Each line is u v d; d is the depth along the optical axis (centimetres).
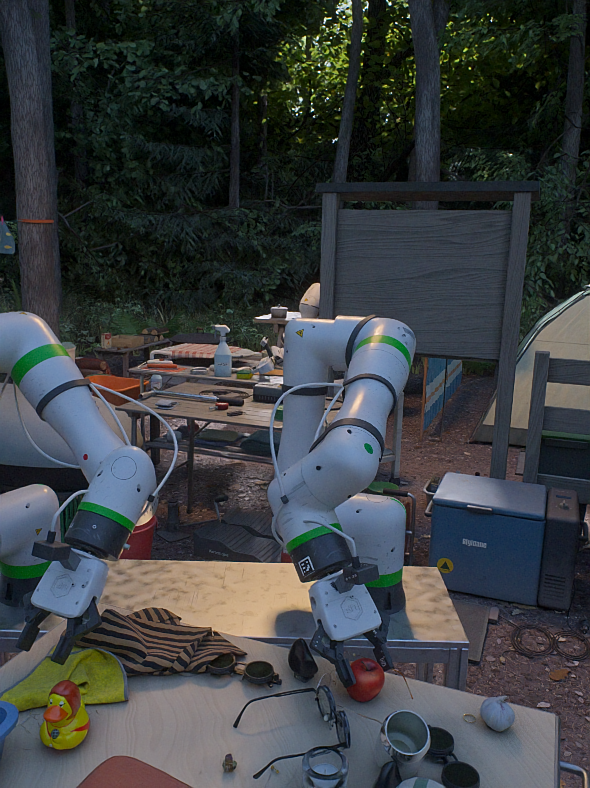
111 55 891.1
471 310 314.7
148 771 96.0
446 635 147.1
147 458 123.4
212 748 100.8
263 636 145.2
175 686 114.6
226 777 95.4
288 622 150.8
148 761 98.0
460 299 315.5
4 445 308.7
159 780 94.4
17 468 310.2
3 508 147.9
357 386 130.5
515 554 275.7
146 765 97.0
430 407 529.6
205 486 406.6
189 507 365.9
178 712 108.3
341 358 149.7
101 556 118.5
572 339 502.6
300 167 1285.9
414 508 304.2
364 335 146.9
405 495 303.9
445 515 283.1
